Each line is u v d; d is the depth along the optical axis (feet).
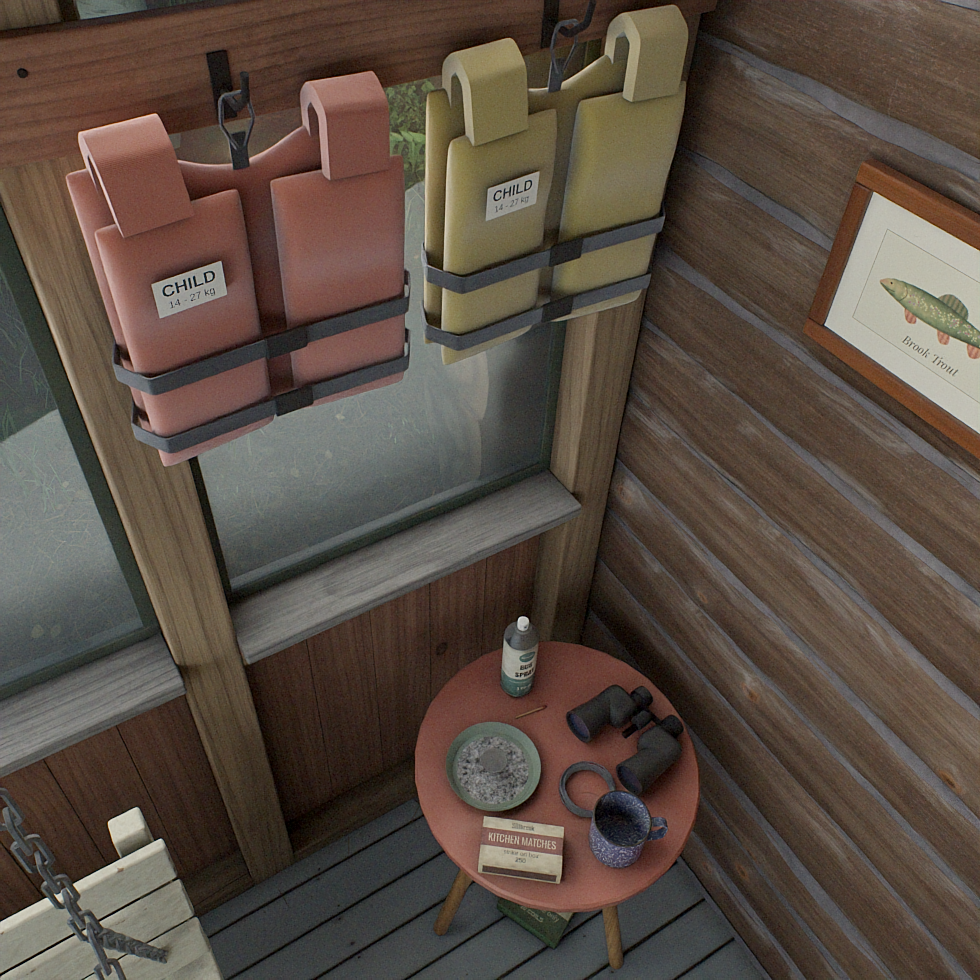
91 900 3.394
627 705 5.014
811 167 3.380
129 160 2.506
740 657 4.936
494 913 6.192
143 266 2.684
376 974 5.926
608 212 3.587
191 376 3.006
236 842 6.219
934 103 2.914
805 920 5.293
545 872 4.429
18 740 4.104
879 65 3.020
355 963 5.967
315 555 4.755
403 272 3.254
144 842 3.516
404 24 2.894
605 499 5.458
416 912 6.182
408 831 6.556
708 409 4.376
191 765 5.370
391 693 6.054
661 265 4.328
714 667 5.127
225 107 2.757
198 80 2.680
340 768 6.336
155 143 2.529
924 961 4.501
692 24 3.566
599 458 5.145
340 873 6.349
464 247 3.318
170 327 2.900
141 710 4.275
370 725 6.176
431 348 5.199
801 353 3.787
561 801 4.787
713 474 4.581
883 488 3.618
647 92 3.265
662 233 4.233
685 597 5.203
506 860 4.454
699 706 5.441
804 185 3.432
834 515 3.909
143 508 3.666
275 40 2.722
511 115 3.039
